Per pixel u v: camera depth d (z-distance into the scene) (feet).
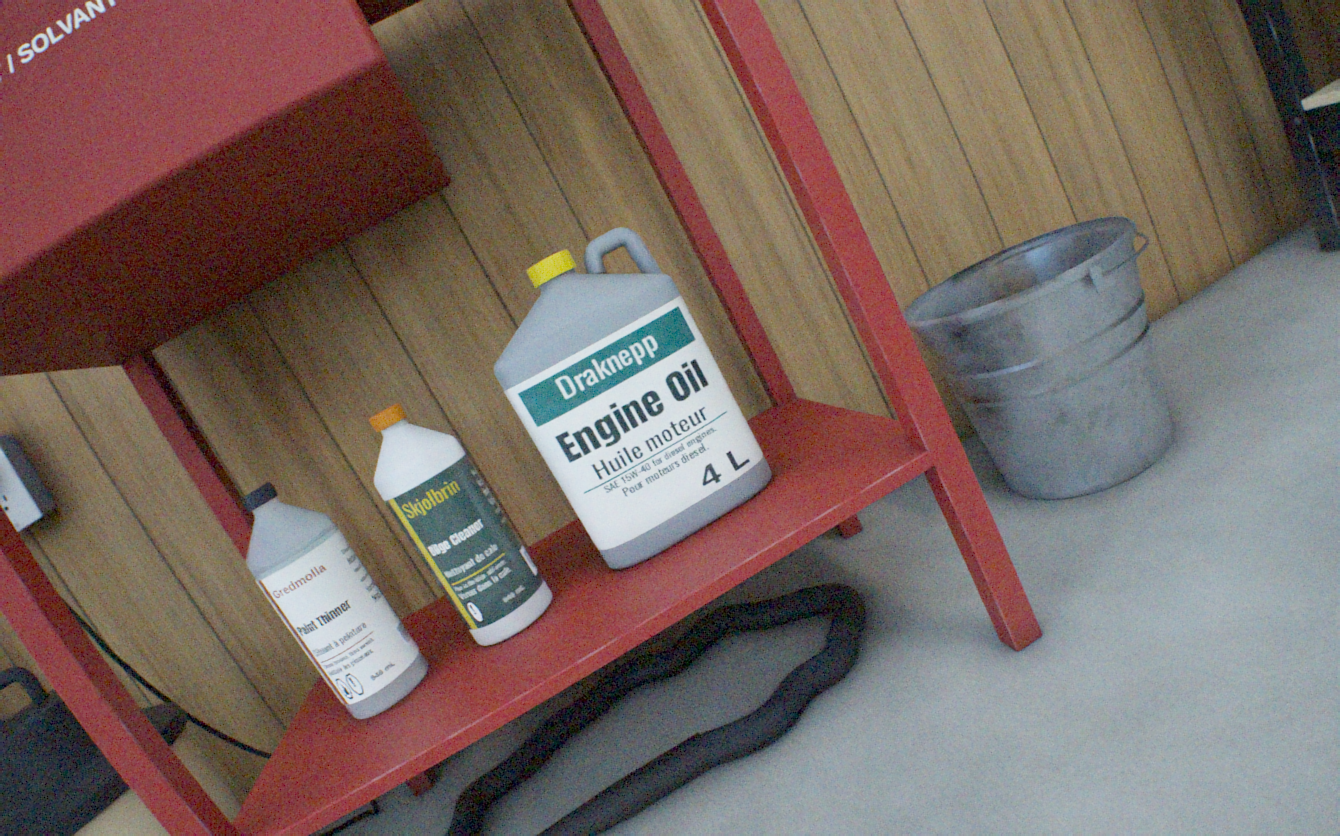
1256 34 3.297
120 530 2.987
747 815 2.112
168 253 1.939
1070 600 2.265
